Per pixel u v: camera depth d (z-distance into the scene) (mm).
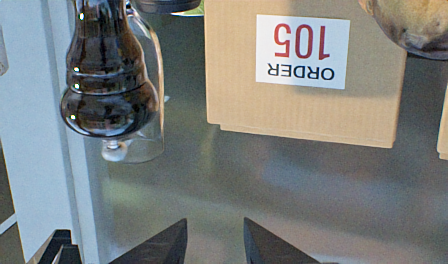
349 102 602
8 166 1393
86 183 1350
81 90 338
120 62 333
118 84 336
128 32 341
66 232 397
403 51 566
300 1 571
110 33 331
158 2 514
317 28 578
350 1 559
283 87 614
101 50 330
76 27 335
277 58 602
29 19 1189
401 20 353
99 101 337
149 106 351
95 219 1397
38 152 1336
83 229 1417
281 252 202
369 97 594
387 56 572
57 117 1274
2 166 4378
